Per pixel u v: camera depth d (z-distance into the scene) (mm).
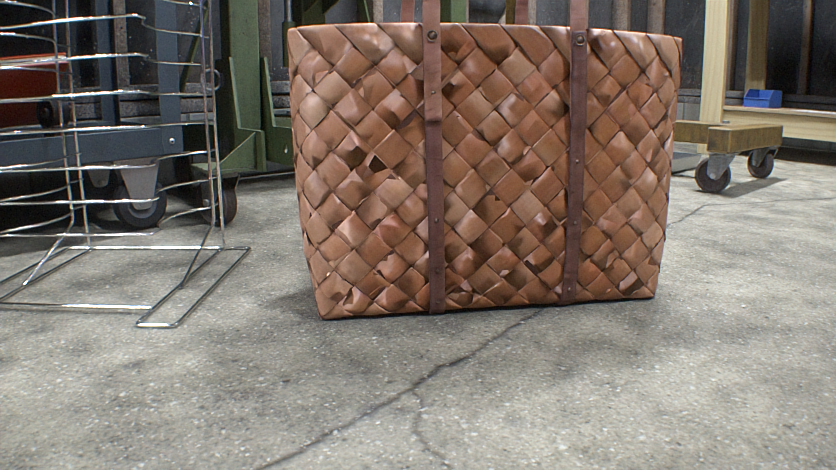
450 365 523
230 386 481
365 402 460
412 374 507
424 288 623
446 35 552
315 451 394
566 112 589
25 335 565
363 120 564
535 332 593
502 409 449
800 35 2680
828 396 442
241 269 799
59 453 374
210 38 813
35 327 587
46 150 852
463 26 552
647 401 454
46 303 658
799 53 2702
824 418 410
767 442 387
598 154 607
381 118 566
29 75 996
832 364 497
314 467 376
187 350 547
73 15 1315
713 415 428
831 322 593
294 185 1489
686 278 754
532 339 576
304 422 430
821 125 1950
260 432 415
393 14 1979
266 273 783
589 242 635
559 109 587
